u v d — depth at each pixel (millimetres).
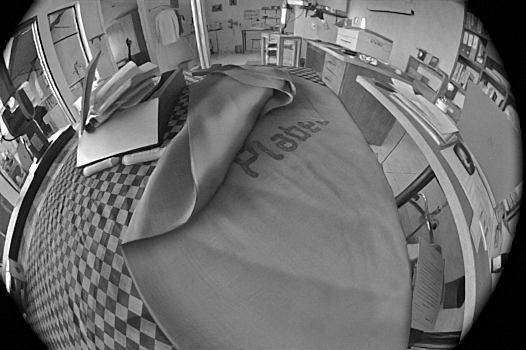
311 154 134
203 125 151
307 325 53
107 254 77
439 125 205
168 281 70
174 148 125
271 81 201
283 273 76
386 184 107
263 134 153
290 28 3526
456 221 90
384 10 1193
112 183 122
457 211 92
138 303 58
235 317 59
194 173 107
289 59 2127
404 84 391
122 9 1589
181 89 238
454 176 125
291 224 95
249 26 3610
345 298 60
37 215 76
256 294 69
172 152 122
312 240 87
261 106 156
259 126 161
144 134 145
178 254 83
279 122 166
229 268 79
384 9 1165
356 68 742
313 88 231
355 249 79
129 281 67
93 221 93
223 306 64
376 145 1232
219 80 237
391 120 971
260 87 189
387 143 1254
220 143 126
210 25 3290
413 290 163
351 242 83
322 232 90
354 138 145
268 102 176
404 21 921
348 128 158
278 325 55
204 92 227
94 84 966
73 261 61
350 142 142
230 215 101
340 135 151
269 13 3198
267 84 192
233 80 218
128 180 124
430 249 227
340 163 126
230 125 139
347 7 2411
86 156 135
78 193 112
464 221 70
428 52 784
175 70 230
